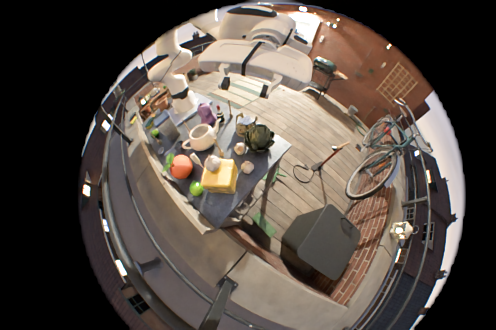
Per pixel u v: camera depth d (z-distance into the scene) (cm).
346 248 68.8
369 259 64.1
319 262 64.4
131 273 9.4
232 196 42.2
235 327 87.7
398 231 52.5
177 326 8.6
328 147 166.6
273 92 186.6
